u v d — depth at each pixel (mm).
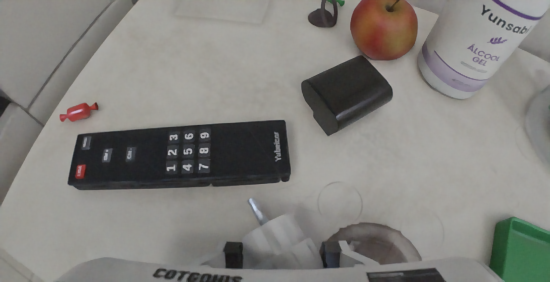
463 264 115
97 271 112
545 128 239
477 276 103
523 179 213
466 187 210
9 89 222
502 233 180
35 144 220
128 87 248
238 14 293
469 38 190
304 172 215
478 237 191
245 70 257
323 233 195
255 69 258
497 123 240
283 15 293
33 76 248
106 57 266
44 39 247
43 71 259
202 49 269
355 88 210
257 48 270
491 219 198
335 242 170
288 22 288
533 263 176
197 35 278
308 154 222
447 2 203
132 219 195
